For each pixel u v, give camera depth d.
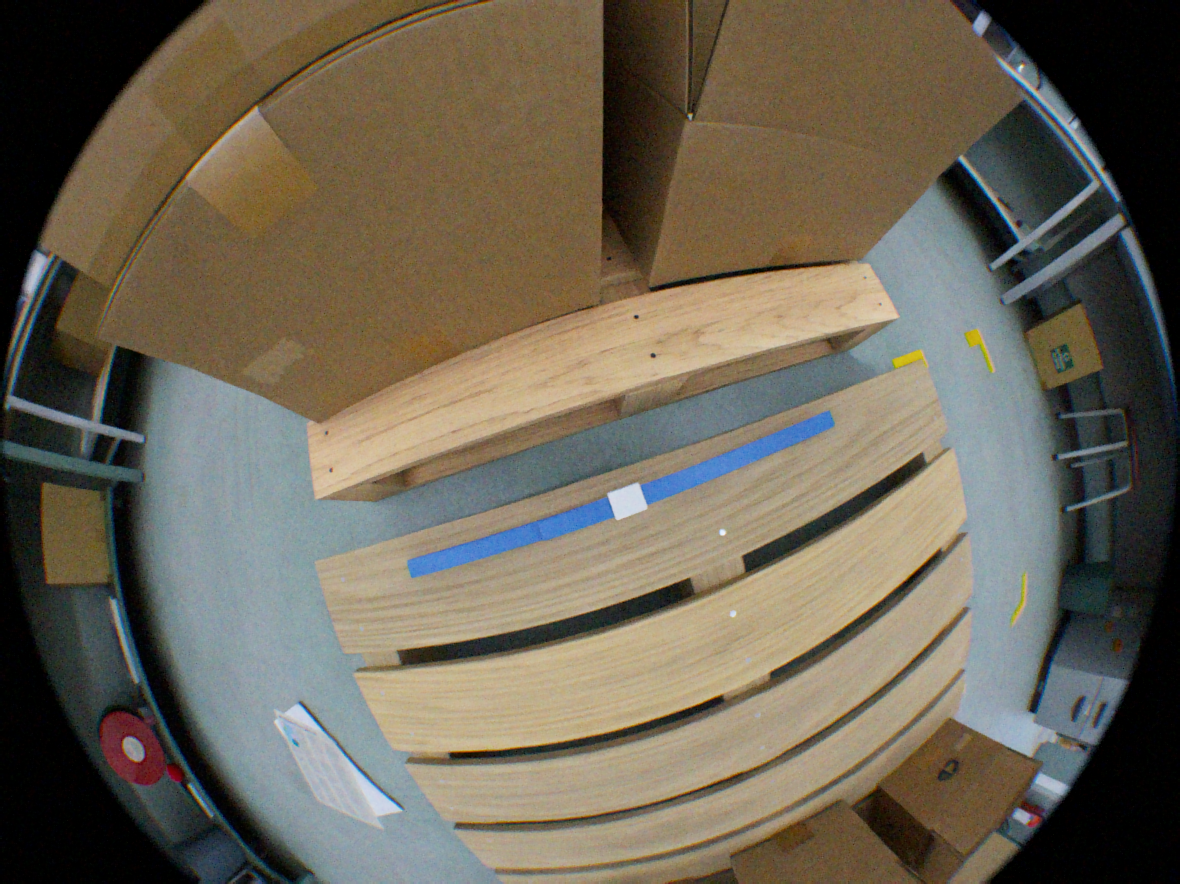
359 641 0.277
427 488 0.410
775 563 0.287
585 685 0.270
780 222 0.239
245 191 0.064
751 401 0.419
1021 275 0.461
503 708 0.266
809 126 0.123
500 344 0.310
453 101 0.085
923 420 0.303
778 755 0.257
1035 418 0.397
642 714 0.263
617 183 0.266
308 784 0.302
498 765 0.252
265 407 0.440
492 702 0.267
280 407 0.438
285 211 0.090
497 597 0.286
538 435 0.401
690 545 0.290
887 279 0.457
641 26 0.085
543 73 0.084
